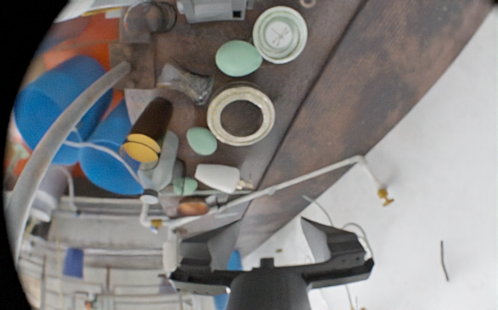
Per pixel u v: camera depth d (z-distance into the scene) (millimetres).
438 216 371
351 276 100
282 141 436
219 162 451
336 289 738
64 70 213
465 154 295
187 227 805
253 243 1520
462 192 306
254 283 78
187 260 109
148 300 1653
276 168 527
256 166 517
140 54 158
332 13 188
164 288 1027
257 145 436
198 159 415
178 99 260
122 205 1069
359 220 657
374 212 593
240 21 179
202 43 192
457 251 298
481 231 240
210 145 326
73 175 849
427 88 348
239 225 179
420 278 390
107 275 1133
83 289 1084
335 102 352
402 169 492
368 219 616
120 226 1003
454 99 301
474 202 270
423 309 346
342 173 695
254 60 208
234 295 76
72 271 553
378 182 517
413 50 240
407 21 180
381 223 561
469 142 280
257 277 82
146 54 163
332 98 340
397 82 323
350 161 601
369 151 591
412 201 456
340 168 649
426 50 236
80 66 296
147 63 176
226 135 334
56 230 548
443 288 308
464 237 286
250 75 267
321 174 649
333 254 103
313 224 144
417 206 438
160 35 152
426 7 140
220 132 322
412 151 456
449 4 111
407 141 471
